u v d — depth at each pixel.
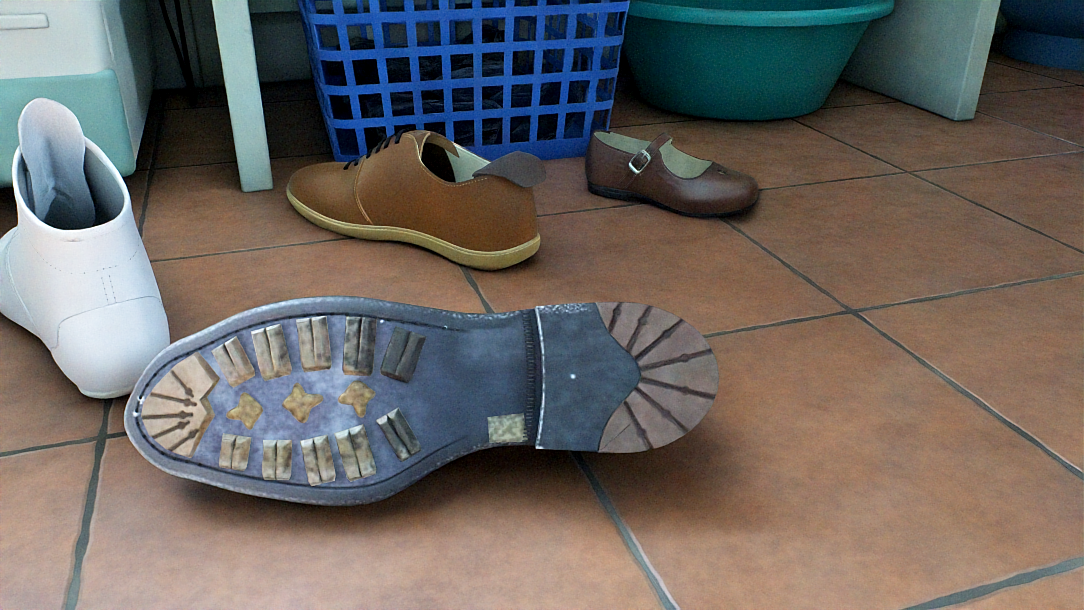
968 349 0.593
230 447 0.426
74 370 0.509
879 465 0.480
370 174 0.738
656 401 0.431
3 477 0.468
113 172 0.523
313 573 0.406
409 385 0.436
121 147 0.791
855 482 0.466
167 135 1.034
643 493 0.458
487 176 0.667
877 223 0.795
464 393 0.441
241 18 0.792
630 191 0.837
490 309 0.642
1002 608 0.389
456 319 0.443
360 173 0.753
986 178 0.907
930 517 0.442
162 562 0.412
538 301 0.654
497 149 0.934
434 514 0.443
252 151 0.845
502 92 0.987
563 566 0.411
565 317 0.432
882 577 0.405
